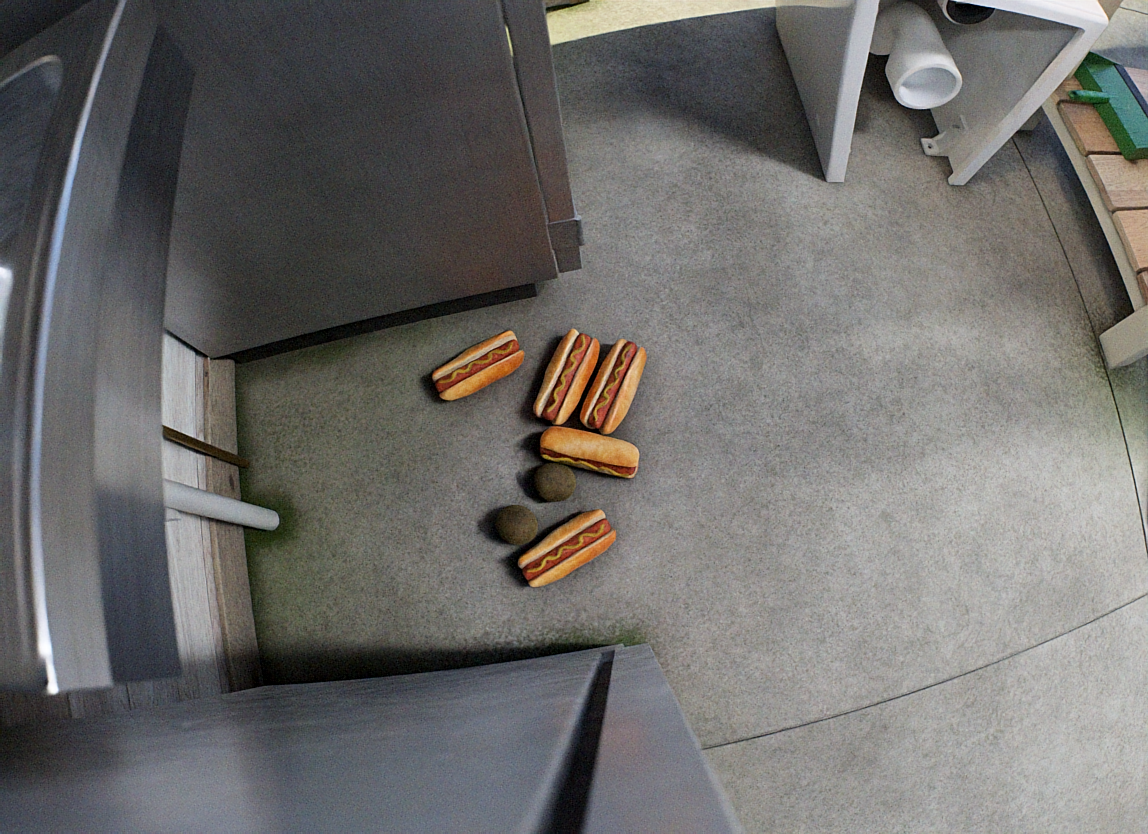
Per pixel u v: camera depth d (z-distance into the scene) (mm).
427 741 397
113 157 328
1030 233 1128
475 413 1122
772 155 1197
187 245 749
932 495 1033
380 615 1056
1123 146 937
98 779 280
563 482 1031
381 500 1100
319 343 1167
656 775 245
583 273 1165
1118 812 845
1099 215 987
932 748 934
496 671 857
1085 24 671
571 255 1004
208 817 226
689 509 1061
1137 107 971
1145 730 879
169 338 979
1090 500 1001
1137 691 902
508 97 639
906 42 928
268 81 536
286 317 1002
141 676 294
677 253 1162
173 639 333
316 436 1133
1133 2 1291
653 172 1203
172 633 334
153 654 310
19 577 233
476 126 675
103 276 318
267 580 1081
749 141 1207
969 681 954
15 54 327
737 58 1259
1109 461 1013
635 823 191
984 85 1012
